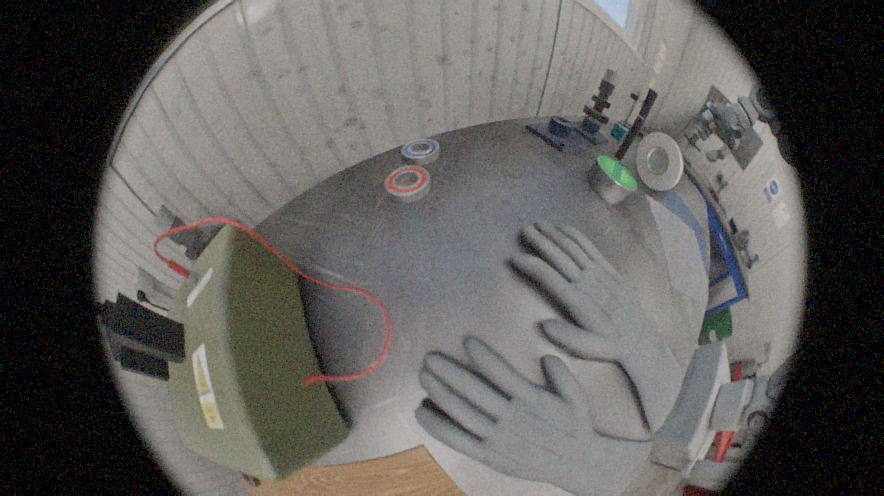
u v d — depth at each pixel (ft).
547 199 0.873
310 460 0.196
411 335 0.609
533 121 1.315
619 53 0.665
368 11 0.284
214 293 0.230
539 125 1.206
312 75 0.468
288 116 0.569
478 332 0.611
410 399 0.512
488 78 0.932
